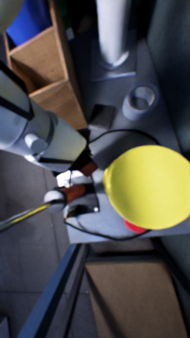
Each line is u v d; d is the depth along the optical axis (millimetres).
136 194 165
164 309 588
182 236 445
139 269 626
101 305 667
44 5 218
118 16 261
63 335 390
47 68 288
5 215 1151
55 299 222
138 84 321
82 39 423
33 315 191
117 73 372
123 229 352
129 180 169
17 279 1076
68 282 949
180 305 647
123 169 172
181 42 252
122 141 367
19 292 1064
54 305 215
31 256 1051
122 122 370
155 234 330
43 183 1058
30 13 205
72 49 431
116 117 376
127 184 169
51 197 200
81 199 379
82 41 422
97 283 679
